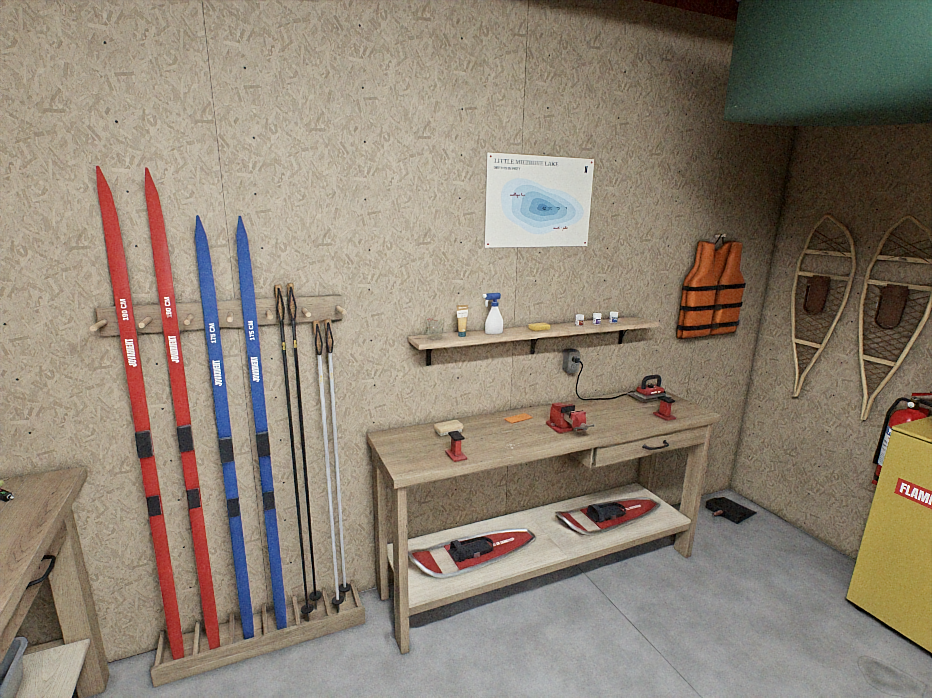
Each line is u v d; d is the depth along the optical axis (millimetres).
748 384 3251
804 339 2900
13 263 1623
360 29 1844
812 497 2945
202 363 1924
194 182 1762
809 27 1373
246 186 1829
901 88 1203
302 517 2254
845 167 2622
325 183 1932
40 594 1909
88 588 1891
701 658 2139
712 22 2434
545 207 2331
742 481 3366
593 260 2519
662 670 2080
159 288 1779
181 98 1686
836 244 2697
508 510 2722
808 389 2907
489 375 2451
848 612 2399
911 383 2448
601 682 2023
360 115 1919
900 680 2052
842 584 2580
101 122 1619
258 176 1836
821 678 2056
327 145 1900
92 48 1564
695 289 2734
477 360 2403
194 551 2100
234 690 1966
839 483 2799
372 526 2410
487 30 2024
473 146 2125
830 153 2681
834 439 2801
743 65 1697
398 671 2058
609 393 2793
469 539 2445
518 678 2035
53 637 1967
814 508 2940
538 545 2470
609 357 2725
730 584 2568
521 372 2522
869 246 2556
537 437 2241
